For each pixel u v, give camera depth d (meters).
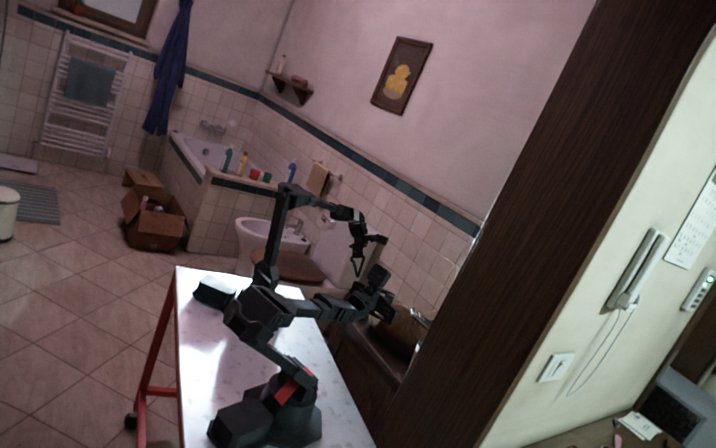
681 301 1.482
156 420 1.786
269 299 0.844
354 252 1.539
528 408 1.097
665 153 0.887
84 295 2.311
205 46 4.011
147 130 3.779
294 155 3.743
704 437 2.008
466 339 1.075
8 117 3.403
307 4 4.016
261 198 3.402
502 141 2.202
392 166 2.792
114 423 1.678
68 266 2.480
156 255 3.033
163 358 2.142
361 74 3.202
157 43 3.784
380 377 1.348
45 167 3.563
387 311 1.123
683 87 0.810
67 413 1.619
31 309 2.032
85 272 2.501
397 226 2.658
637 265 1.019
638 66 0.862
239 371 1.160
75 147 3.695
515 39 2.235
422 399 1.148
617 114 0.884
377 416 1.333
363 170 2.995
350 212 1.534
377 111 2.994
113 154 3.983
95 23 3.429
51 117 3.572
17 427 1.489
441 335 1.133
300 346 1.384
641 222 0.970
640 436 1.549
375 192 2.864
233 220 3.358
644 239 1.015
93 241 2.848
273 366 1.237
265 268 1.380
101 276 2.536
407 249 2.565
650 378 1.750
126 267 2.738
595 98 0.924
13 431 1.473
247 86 4.362
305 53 3.893
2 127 3.410
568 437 1.348
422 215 2.517
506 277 1.019
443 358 1.118
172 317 2.473
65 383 1.741
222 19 3.984
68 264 2.497
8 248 2.374
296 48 4.039
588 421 1.490
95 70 3.509
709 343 2.474
